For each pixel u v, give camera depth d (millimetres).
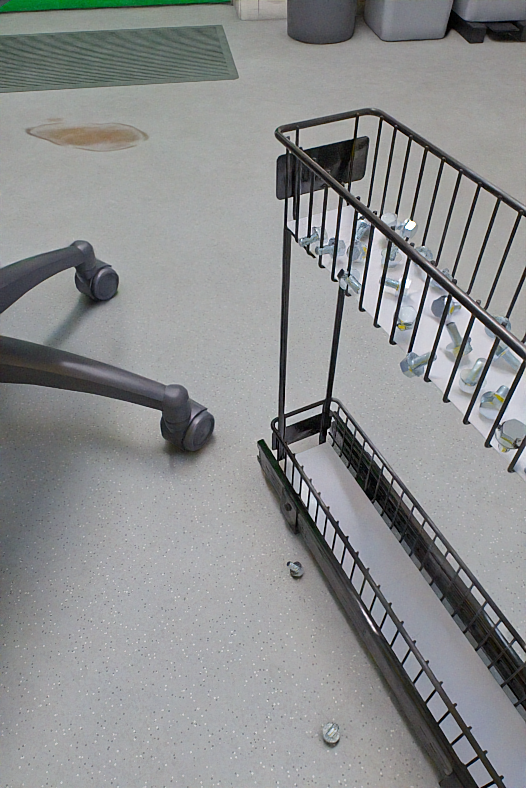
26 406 882
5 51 1926
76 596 683
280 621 664
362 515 727
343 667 631
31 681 620
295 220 480
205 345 973
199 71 1800
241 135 1508
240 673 626
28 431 849
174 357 954
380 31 2004
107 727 591
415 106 1636
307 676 624
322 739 584
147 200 1288
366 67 1840
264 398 893
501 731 565
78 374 720
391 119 466
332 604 677
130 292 1068
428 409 879
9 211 1256
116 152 1443
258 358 952
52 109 1618
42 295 1062
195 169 1384
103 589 689
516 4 1971
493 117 1588
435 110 1618
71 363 721
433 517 755
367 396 897
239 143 1477
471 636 653
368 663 633
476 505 767
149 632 655
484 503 769
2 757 573
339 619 666
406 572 676
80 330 998
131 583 694
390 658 578
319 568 707
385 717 598
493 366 393
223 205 1274
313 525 678
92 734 587
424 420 865
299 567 693
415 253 341
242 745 581
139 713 600
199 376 925
